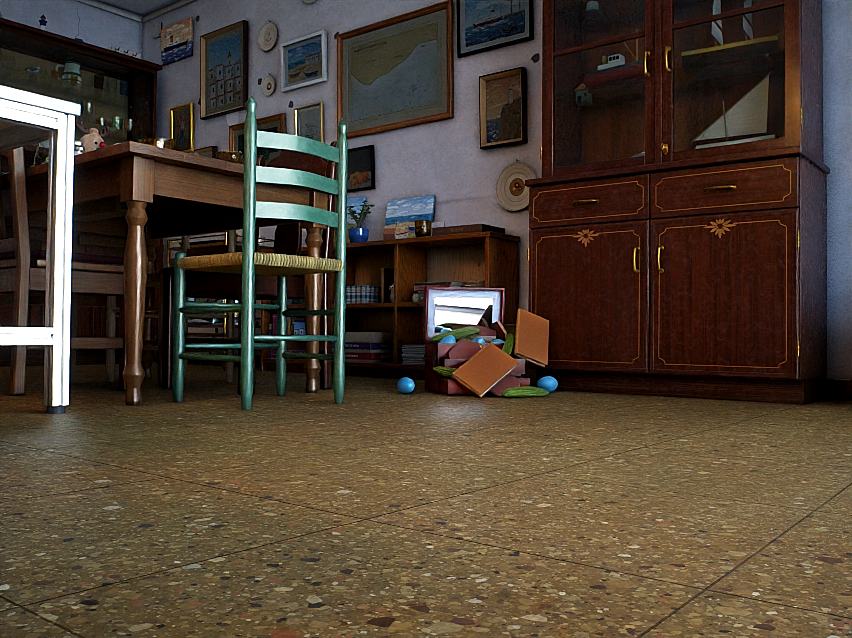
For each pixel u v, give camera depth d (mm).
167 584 685
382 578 711
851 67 2804
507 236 3544
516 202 3657
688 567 752
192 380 3478
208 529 878
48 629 576
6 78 4853
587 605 645
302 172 2333
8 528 866
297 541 833
